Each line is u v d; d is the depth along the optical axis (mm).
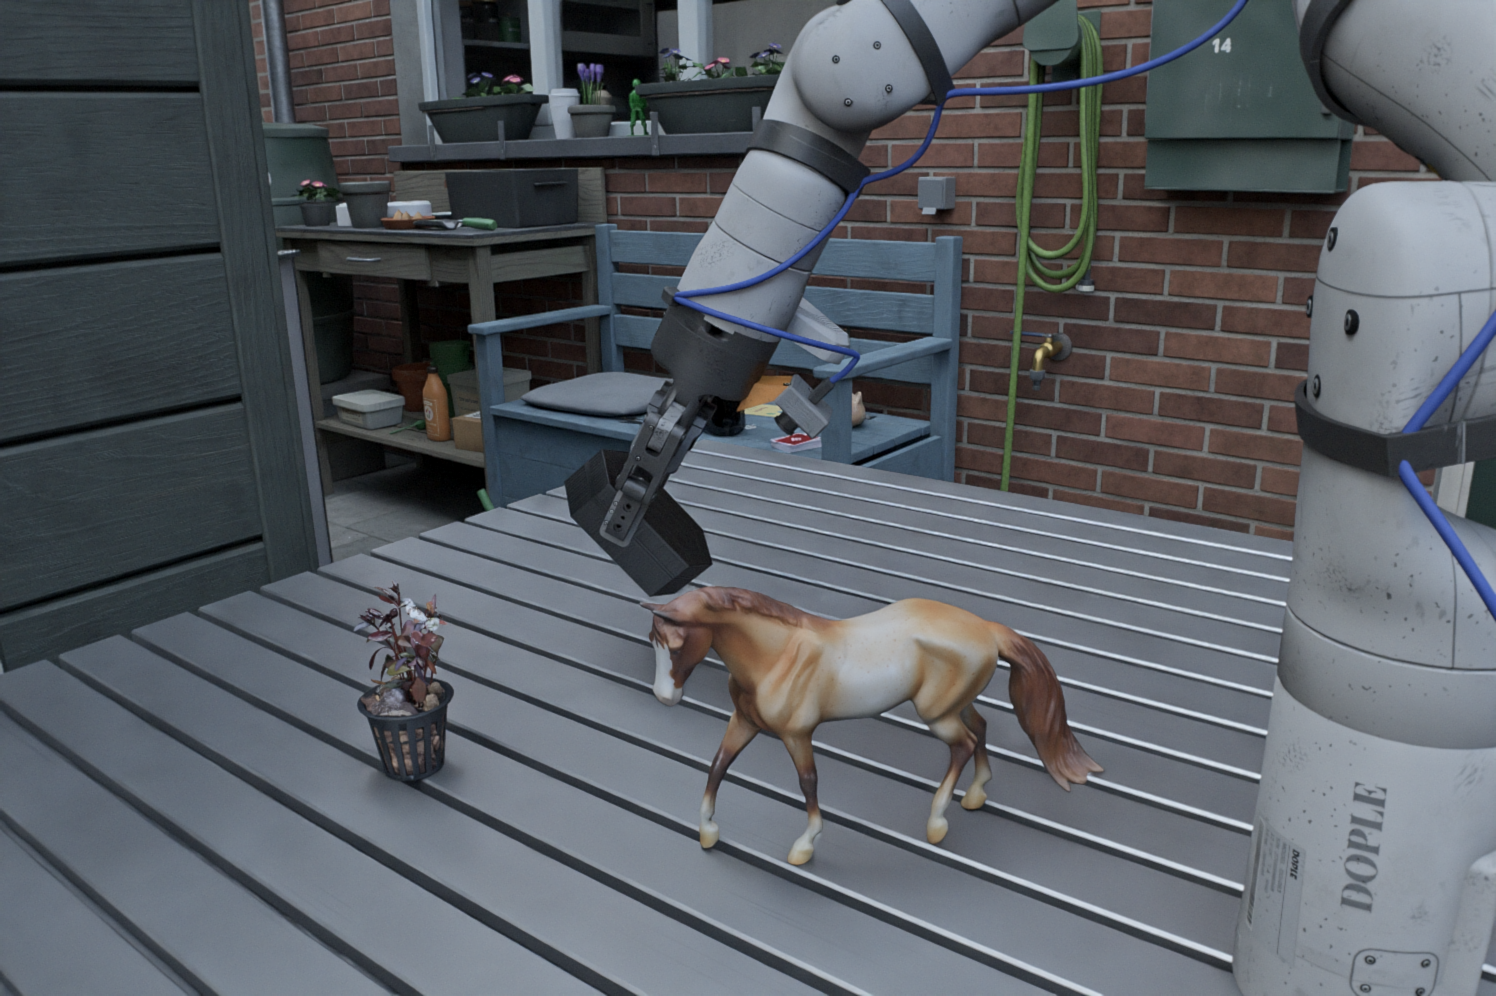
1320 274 393
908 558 974
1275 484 2196
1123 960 484
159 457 953
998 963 491
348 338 3762
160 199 916
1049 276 2346
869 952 494
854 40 608
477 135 3388
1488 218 342
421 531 3256
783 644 521
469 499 3554
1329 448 380
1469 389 346
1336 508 382
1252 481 2222
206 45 916
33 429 869
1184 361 2256
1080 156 2280
